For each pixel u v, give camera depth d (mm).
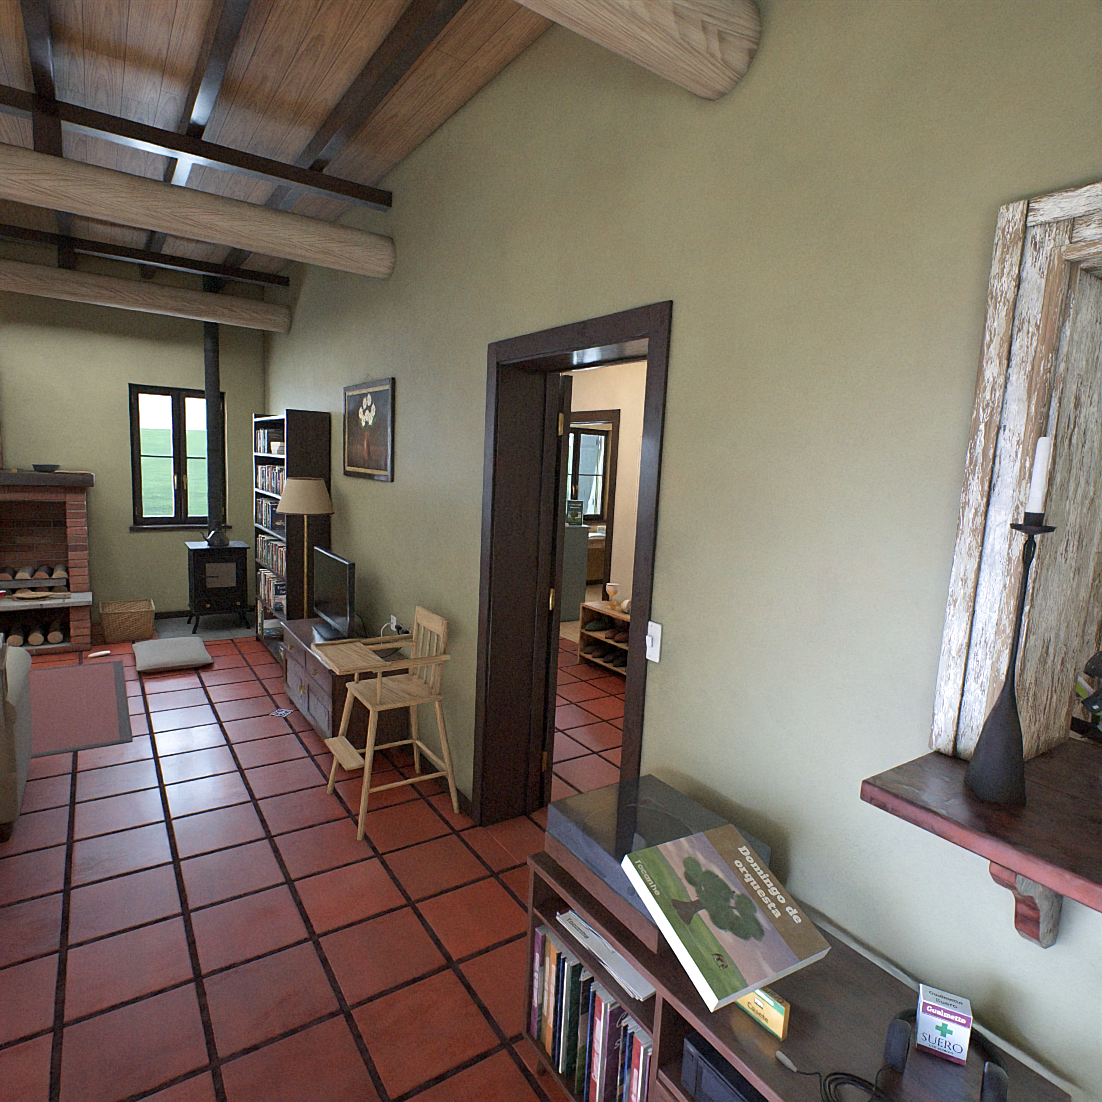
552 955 1753
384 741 3710
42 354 5647
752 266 1723
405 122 3173
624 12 1504
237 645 5700
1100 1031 1169
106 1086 1760
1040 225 1182
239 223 3273
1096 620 2814
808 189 1582
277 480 4990
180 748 3725
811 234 1580
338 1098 1758
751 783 1785
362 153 3526
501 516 2906
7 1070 1790
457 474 3172
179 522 6508
